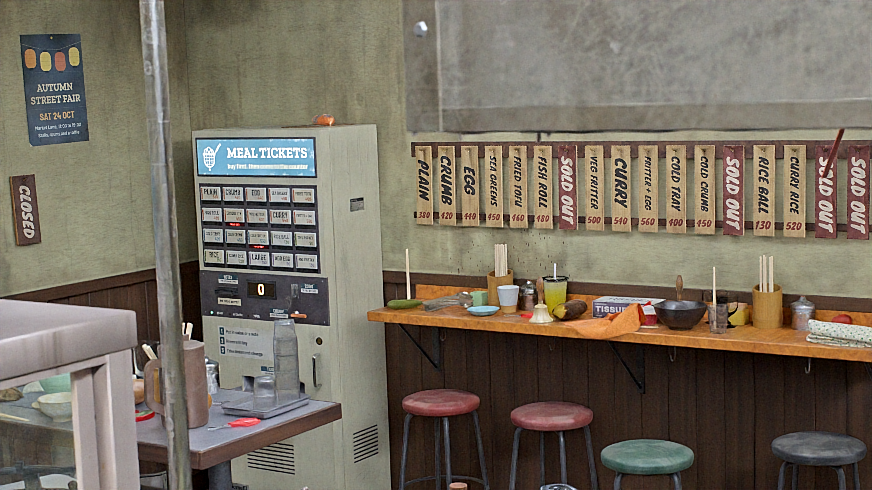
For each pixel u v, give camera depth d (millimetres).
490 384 5335
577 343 5101
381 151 5477
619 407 5038
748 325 4636
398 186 5453
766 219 4615
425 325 5051
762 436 4750
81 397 1127
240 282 5458
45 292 5355
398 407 5587
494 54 795
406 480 5610
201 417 3529
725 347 4419
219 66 5882
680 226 4786
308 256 5242
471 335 5351
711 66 725
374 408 5510
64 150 5430
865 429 4551
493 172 5176
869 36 679
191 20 5936
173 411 1158
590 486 5147
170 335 1150
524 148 5093
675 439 4931
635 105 750
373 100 5468
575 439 5155
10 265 5233
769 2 704
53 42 5361
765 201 4611
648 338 4563
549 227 5068
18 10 5218
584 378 5103
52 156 5382
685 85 734
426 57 818
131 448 1152
